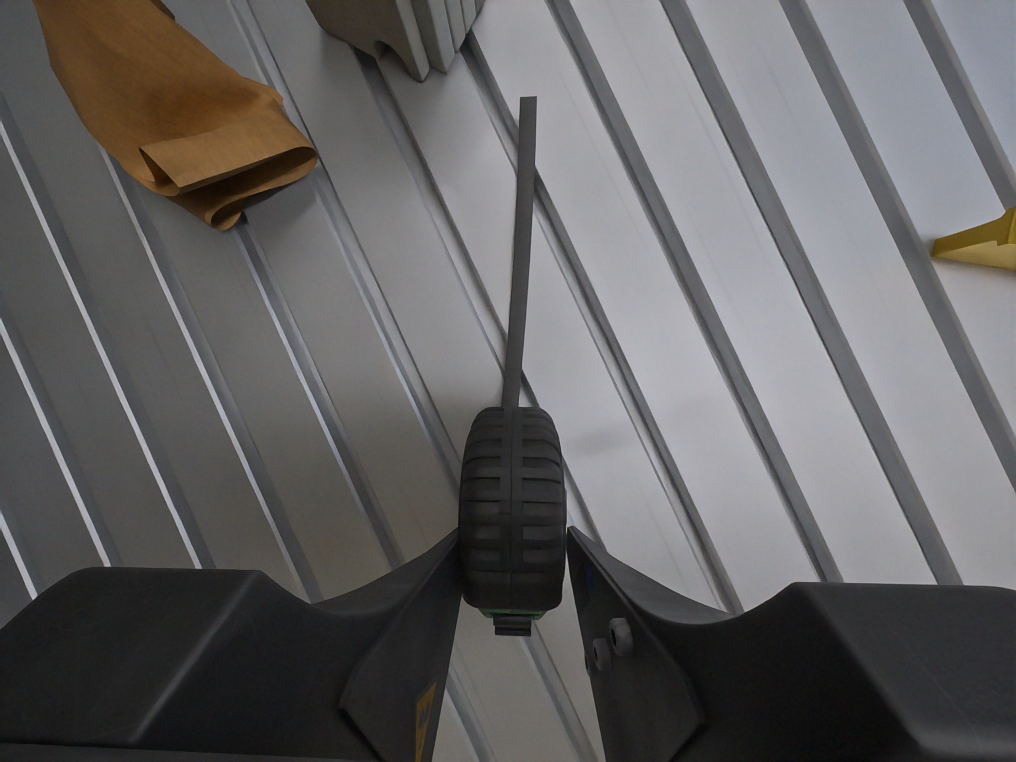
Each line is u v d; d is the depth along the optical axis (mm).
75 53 141
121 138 159
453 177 174
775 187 164
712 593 170
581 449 172
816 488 165
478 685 177
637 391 171
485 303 186
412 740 73
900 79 160
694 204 167
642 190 180
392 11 141
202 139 142
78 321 188
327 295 179
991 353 160
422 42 159
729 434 167
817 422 165
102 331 192
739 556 168
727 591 176
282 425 181
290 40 178
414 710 73
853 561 165
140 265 185
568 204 170
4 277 190
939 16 159
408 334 176
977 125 161
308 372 187
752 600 168
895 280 162
